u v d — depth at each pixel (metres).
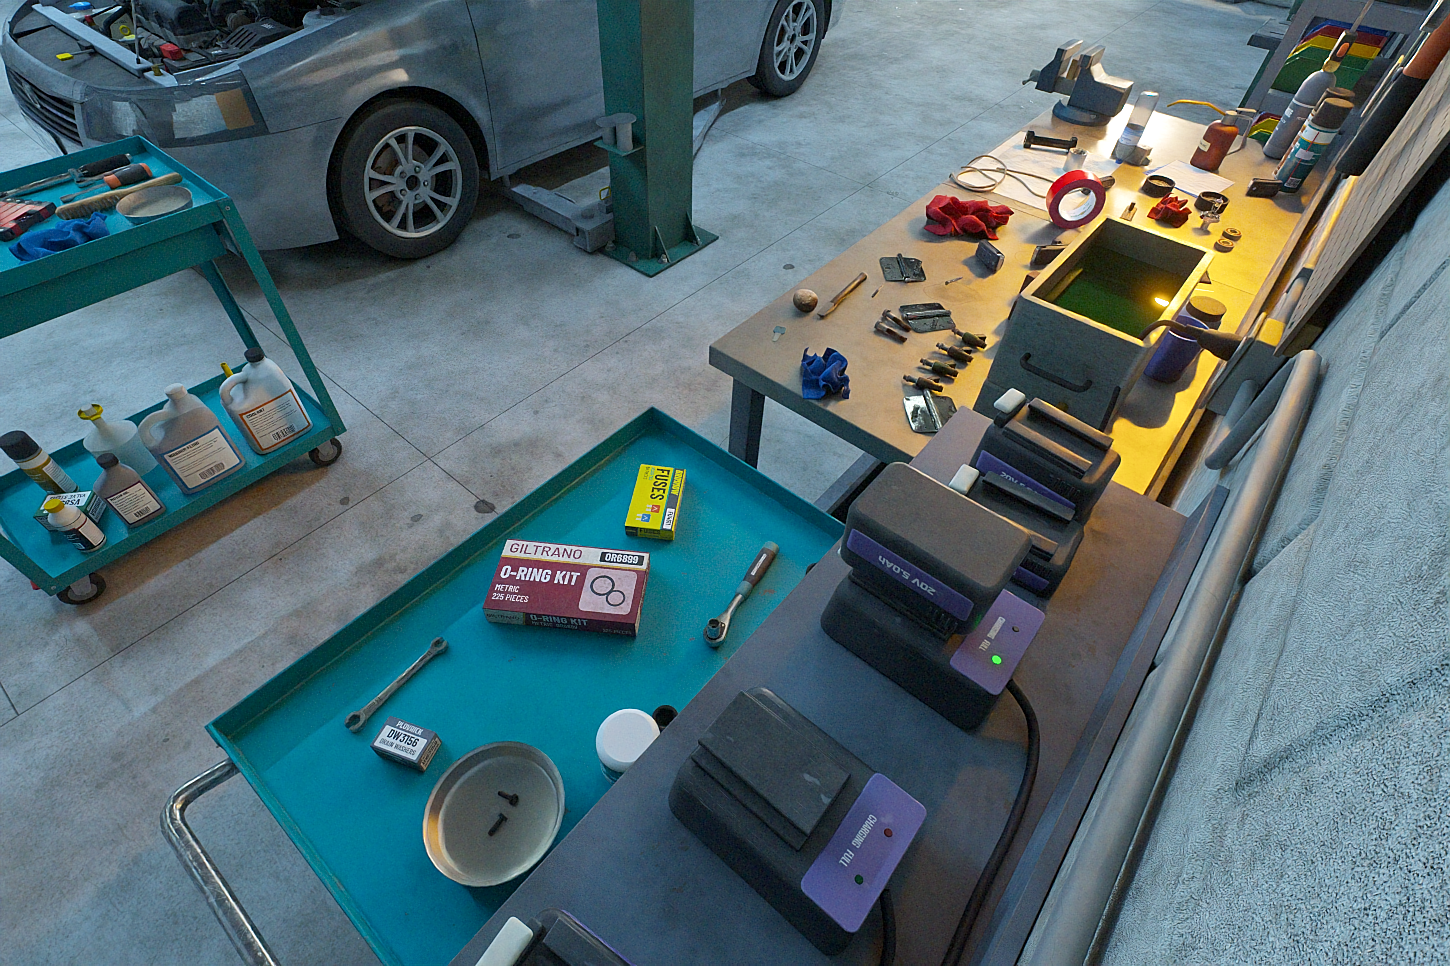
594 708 0.895
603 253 3.162
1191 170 1.898
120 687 1.736
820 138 4.093
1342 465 0.401
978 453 0.702
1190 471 1.025
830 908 0.406
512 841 0.776
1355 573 0.298
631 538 1.078
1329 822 0.209
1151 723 0.364
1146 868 0.313
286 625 1.866
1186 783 0.329
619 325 2.808
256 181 2.470
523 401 2.488
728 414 2.482
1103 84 2.024
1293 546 0.392
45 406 2.382
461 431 2.376
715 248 3.229
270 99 2.346
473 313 2.826
